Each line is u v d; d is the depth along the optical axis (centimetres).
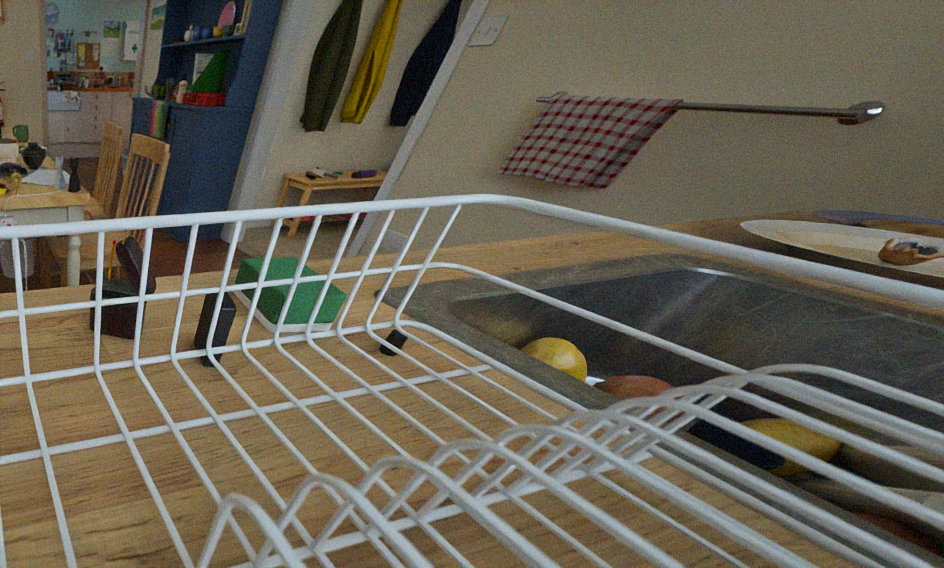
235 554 18.6
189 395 27.8
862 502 33.4
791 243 48.9
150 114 314.9
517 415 26.5
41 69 386.3
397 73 288.1
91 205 230.9
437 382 29.3
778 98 94.2
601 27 118.2
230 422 25.7
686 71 105.6
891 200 84.2
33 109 407.2
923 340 36.9
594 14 119.1
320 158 316.2
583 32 121.7
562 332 49.1
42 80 392.1
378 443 24.3
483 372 30.3
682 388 15.0
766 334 44.3
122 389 28.3
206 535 19.4
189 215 21.5
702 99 103.9
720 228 60.6
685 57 105.4
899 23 81.2
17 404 26.9
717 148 102.8
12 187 141.4
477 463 14.8
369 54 265.8
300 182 303.3
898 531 30.4
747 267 48.0
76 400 27.3
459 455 20.7
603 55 118.6
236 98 253.1
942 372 36.3
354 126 306.0
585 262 48.8
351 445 24.2
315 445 24.2
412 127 170.4
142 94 417.0
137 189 368.9
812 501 21.0
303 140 302.8
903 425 12.6
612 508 20.8
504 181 144.7
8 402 27.0
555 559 18.6
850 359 40.1
